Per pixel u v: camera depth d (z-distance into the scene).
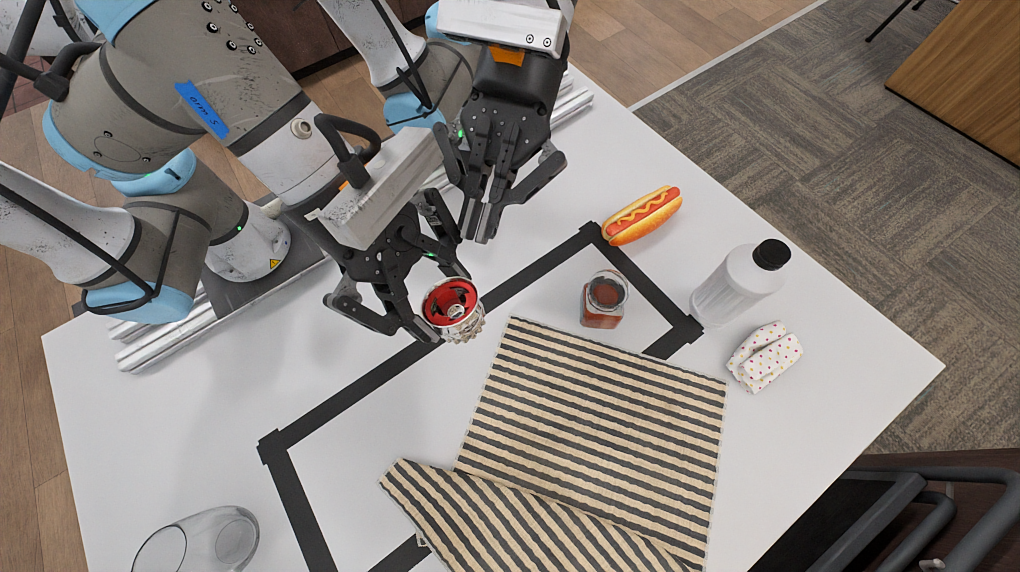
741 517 0.503
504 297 0.645
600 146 0.771
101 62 0.227
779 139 1.682
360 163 0.233
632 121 0.794
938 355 1.279
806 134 1.687
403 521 0.518
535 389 0.580
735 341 0.598
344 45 1.890
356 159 0.230
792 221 1.511
